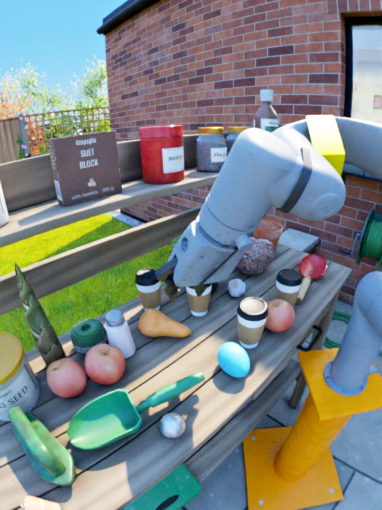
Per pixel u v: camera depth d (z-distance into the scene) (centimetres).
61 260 56.9
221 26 182.9
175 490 63.3
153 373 50.7
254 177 26.3
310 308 66.8
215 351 55.8
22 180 43.3
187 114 248.3
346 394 54.3
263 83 180.3
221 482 87.0
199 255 35.1
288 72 162.8
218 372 51.3
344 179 163.7
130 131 329.3
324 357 66.9
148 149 52.4
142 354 55.4
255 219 30.6
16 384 37.2
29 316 42.9
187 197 290.4
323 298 70.2
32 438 28.7
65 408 42.0
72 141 40.6
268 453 96.4
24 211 43.3
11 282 49.5
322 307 66.7
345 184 164.4
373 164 32.6
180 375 50.2
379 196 149.2
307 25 137.4
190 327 63.0
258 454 96.6
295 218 203.2
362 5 105.7
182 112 252.1
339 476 81.2
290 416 113.5
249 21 164.6
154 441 37.4
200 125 241.5
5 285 48.6
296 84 162.6
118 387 47.3
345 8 114.1
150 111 287.0
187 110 246.3
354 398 53.6
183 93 241.8
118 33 279.3
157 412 42.6
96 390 46.4
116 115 341.9
